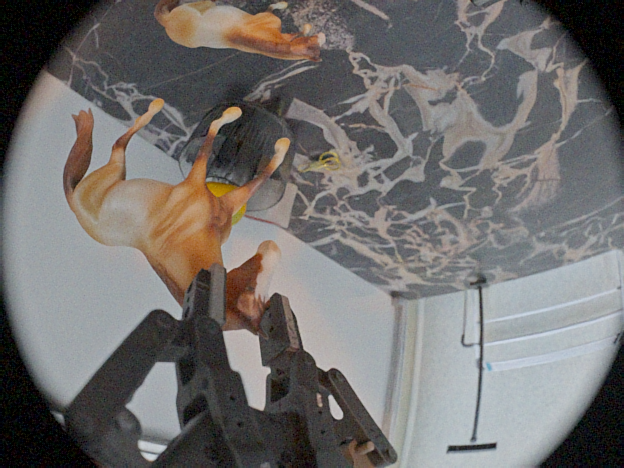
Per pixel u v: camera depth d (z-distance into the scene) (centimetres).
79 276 36.8
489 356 135.5
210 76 38.5
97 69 35.1
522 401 106.0
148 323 7.7
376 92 38.1
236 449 5.7
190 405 8.0
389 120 42.2
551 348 109.6
